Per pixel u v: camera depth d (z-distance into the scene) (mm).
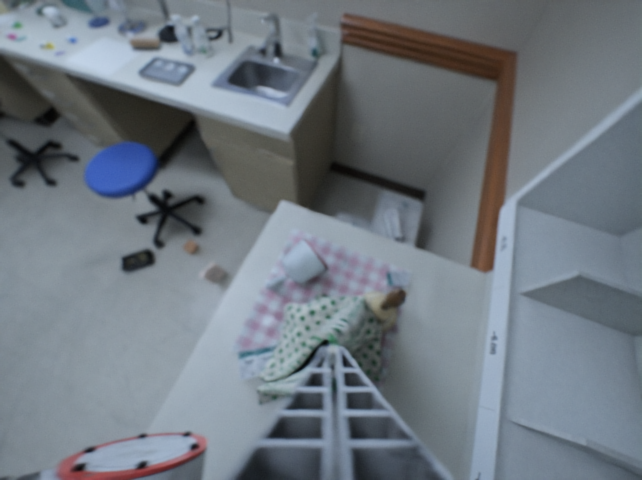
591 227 274
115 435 1091
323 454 83
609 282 180
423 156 1373
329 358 127
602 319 220
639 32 357
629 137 190
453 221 874
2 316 1298
